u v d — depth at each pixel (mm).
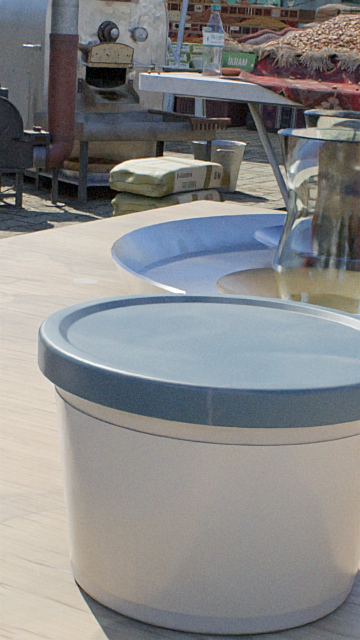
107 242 779
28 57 6346
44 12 6170
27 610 297
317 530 286
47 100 6292
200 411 264
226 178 4036
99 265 707
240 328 321
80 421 287
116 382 270
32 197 6071
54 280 660
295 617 294
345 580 304
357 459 286
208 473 273
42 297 620
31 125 6396
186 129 6179
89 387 275
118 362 283
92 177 6075
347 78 3751
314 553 288
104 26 6349
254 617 289
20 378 483
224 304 347
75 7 5583
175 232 732
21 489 372
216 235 758
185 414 265
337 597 303
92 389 275
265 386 265
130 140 6006
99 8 6328
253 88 3465
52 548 332
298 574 288
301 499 280
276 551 283
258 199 6492
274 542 282
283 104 3581
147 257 697
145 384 266
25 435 419
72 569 314
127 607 294
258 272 623
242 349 301
